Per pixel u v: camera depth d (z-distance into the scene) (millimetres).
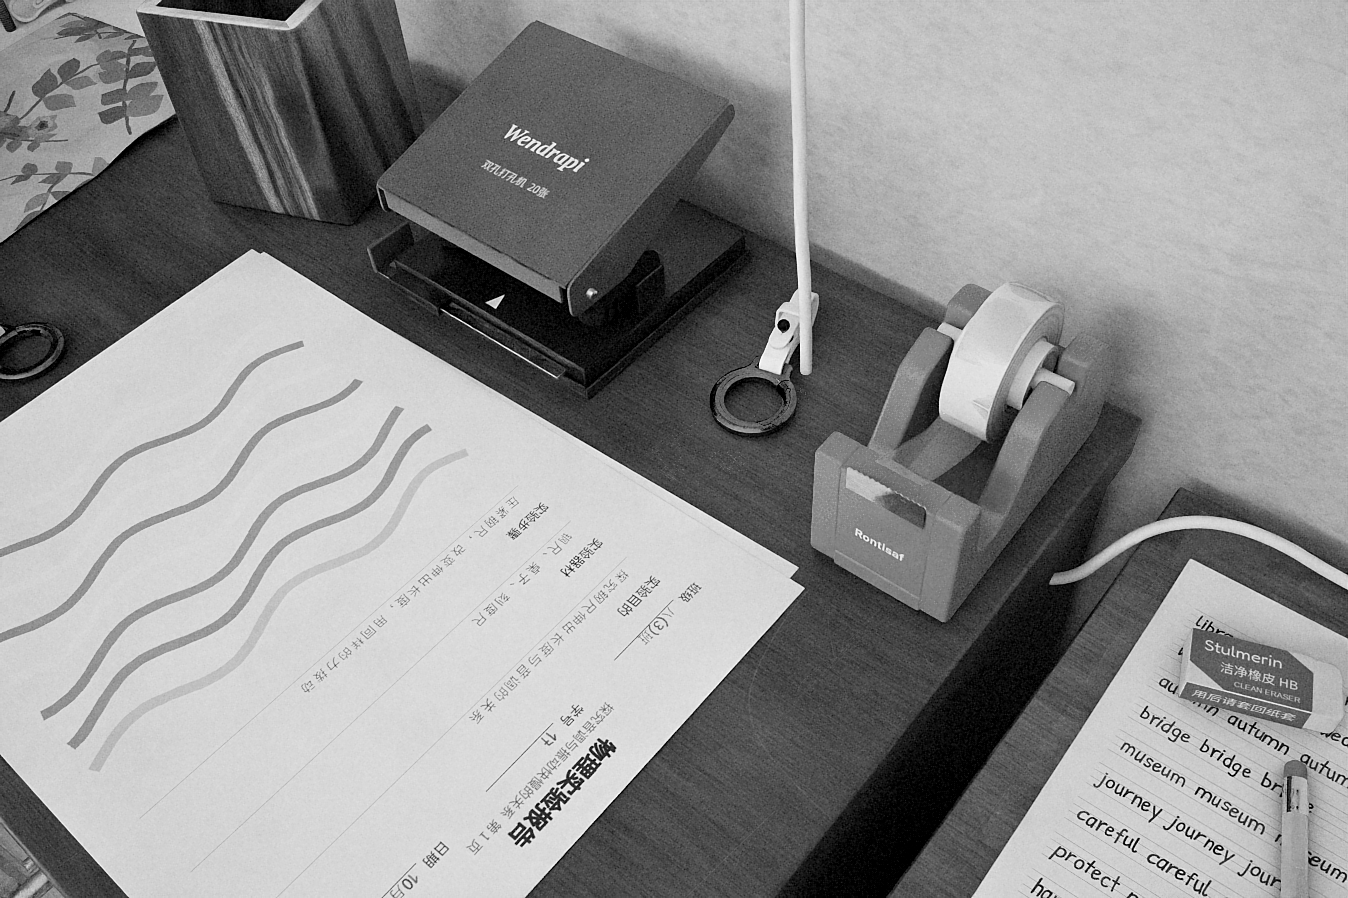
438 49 651
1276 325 422
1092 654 429
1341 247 388
